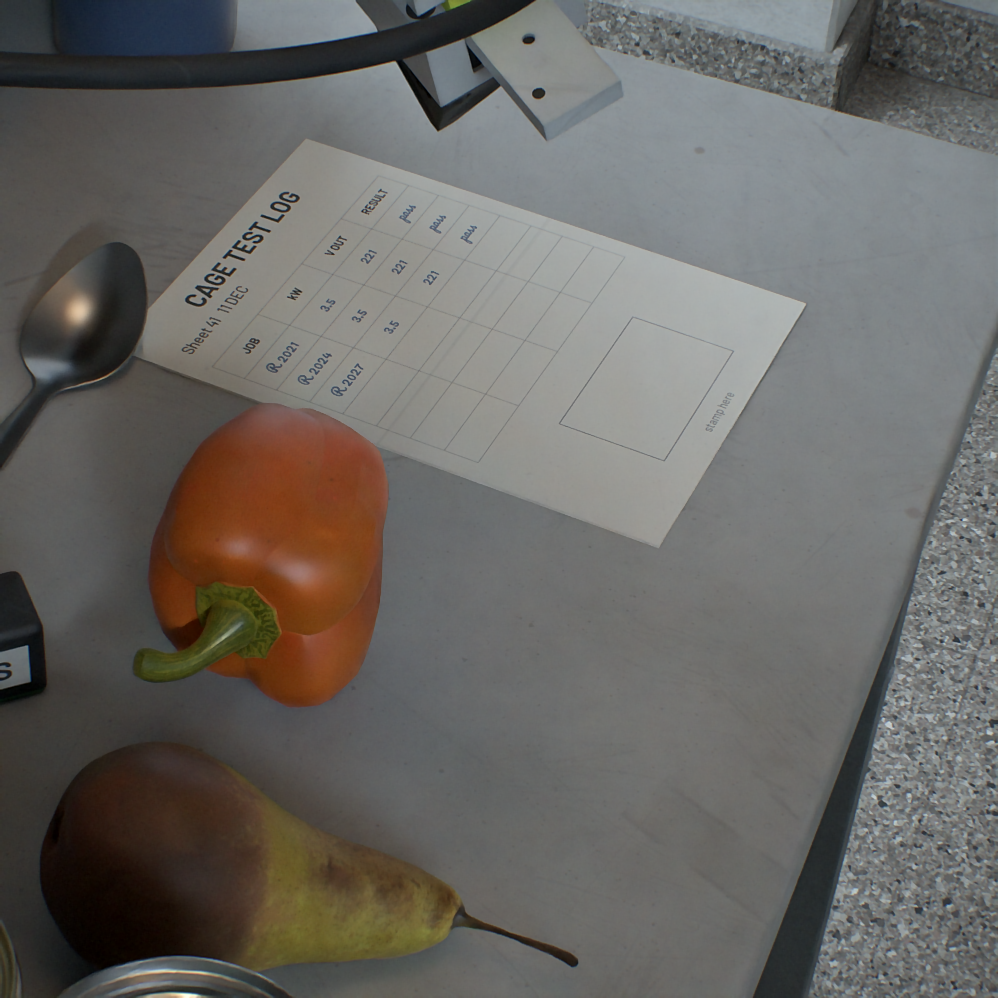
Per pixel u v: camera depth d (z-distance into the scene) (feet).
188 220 3.267
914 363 3.161
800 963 4.445
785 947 4.432
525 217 3.312
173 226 3.256
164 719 2.658
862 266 3.295
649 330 3.164
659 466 2.986
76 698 2.670
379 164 3.374
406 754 2.647
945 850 6.296
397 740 2.660
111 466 2.928
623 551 2.886
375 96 3.493
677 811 2.617
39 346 3.053
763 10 8.297
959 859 6.278
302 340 3.105
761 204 3.376
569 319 3.168
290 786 2.605
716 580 2.862
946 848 6.301
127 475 2.919
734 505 2.953
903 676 6.716
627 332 3.158
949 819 6.370
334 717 2.677
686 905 2.529
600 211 3.339
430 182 3.353
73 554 2.822
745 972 2.475
